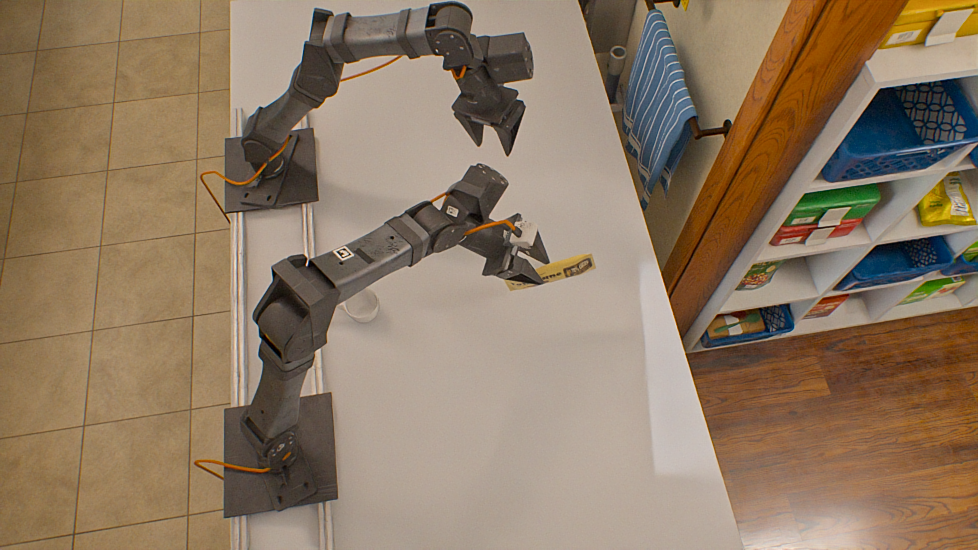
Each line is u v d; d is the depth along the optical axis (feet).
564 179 4.965
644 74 5.140
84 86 8.649
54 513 6.414
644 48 4.980
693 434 4.160
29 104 8.517
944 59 3.650
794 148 4.224
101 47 8.934
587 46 5.525
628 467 4.072
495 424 4.180
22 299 7.366
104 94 8.596
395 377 4.306
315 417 4.103
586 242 4.739
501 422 4.185
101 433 6.745
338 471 4.051
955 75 3.640
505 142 4.108
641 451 4.113
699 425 4.185
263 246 4.707
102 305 7.344
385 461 4.078
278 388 3.327
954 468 6.649
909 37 3.617
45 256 7.595
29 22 9.113
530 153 5.063
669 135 4.698
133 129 8.364
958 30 3.652
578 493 4.004
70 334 7.196
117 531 6.349
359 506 3.965
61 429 6.759
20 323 7.246
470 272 4.632
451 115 5.212
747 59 4.033
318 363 4.272
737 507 6.479
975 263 5.965
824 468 6.642
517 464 4.075
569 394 4.265
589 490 4.012
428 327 4.455
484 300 4.542
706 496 4.001
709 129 4.386
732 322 7.136
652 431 4.167
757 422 6.837
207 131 8.360
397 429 4.162
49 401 6.881
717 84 4.479
